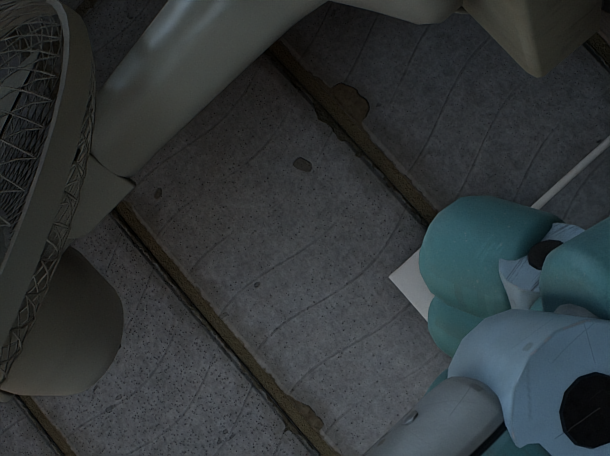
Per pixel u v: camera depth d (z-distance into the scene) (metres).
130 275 0.905
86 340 0.601
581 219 0.818
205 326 0.899
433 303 0.185
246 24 0.497
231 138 0.863
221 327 0.900
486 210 0.156
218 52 0.505
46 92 0.999
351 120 0.841
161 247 0.896
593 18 0.511
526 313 0.110
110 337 0.622
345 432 0.893
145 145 0.535
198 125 0.867
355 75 0.832
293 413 0.901
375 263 0.859
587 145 0.805
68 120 0.433
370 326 0.870
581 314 0.105
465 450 0.098
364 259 0.860
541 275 0.113
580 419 0.099
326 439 0.897
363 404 0.885
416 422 0.103
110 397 0.932
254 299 0.887
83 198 0.545
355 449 0.894
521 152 0.817
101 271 0.910
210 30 0.493
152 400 0.923
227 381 0.905
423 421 0.102
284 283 0.878
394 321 0.865
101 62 0.981
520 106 0.810
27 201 0.414
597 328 0.098
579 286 0.103
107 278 0.910
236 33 0.499
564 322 0.099
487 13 0.497
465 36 0.807
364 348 0.875
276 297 0.882
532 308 0.145
